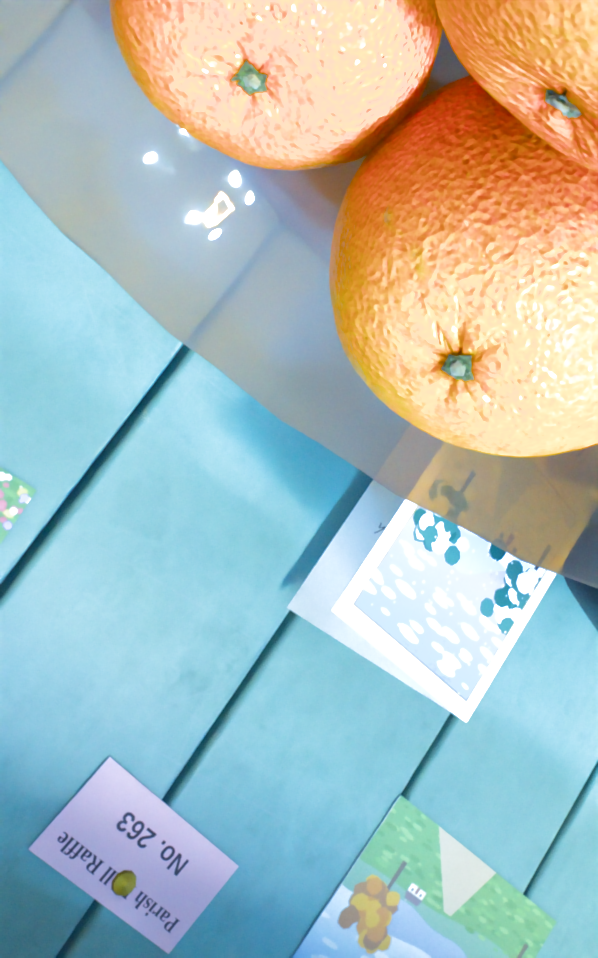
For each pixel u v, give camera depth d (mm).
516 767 425
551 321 150
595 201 147
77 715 319
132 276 312
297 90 160
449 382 166
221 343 330
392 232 159
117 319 311
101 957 333
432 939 409
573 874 452
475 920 421
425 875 403
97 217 304
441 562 295
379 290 163
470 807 414
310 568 359
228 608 343
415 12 153
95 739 323
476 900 420
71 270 302
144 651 328
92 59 298
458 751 407
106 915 332
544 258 147
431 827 402
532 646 422
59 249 299
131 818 331
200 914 351
